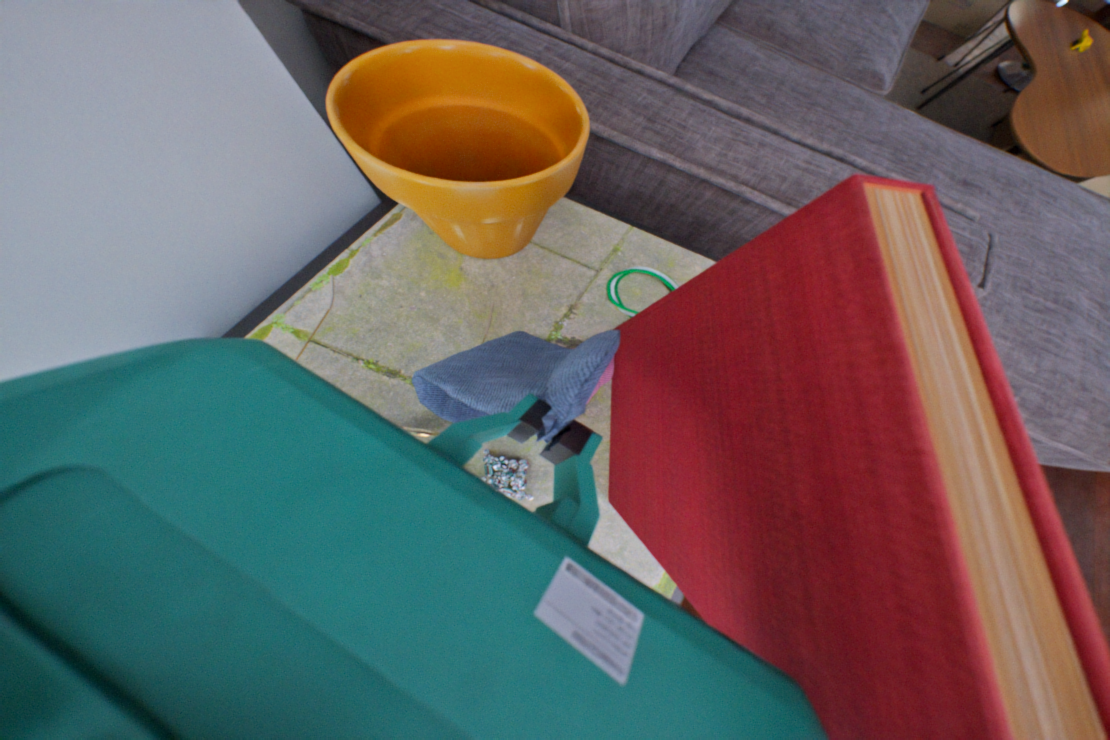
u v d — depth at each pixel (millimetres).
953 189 647
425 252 276
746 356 109
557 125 205
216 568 52
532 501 231
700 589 119
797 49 762
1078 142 945
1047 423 538
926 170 644
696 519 127
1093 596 957
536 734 50
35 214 146
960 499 61
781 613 85
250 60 175
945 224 78
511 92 204
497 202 168
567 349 215
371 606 54
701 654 68
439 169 247
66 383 58
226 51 165
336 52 346
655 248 313
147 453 58
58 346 182
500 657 55
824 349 81
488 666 54
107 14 130
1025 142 903
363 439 75
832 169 339
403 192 165
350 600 54
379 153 190
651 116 326
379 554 60
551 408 118
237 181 206
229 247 227
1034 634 56
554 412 116
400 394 239
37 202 145
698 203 350
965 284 73
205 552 53
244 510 57
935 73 1677
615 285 290
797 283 92
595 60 335
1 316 157
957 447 64
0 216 139
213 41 159
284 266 276
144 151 163
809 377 85
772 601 88
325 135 235
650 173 337
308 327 244
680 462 143
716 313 130
